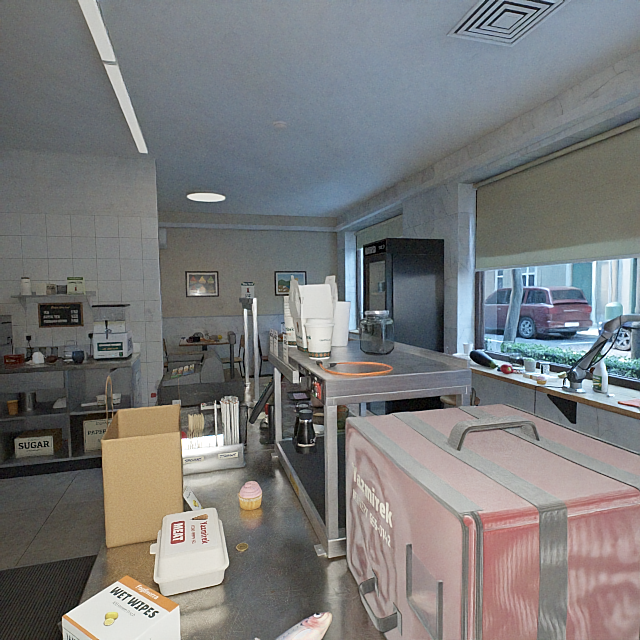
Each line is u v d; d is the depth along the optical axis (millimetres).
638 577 513
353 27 2056
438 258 4095
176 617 625
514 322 7061
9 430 3470
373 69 2446
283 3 1878
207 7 1897
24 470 3383
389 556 633
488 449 659
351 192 5446
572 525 485
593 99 2463
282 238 6988
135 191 3962
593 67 2461
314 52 2265
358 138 3539
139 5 1877
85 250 3875
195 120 3124
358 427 758
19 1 1841
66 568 2237
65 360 3525
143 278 4025
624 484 527
